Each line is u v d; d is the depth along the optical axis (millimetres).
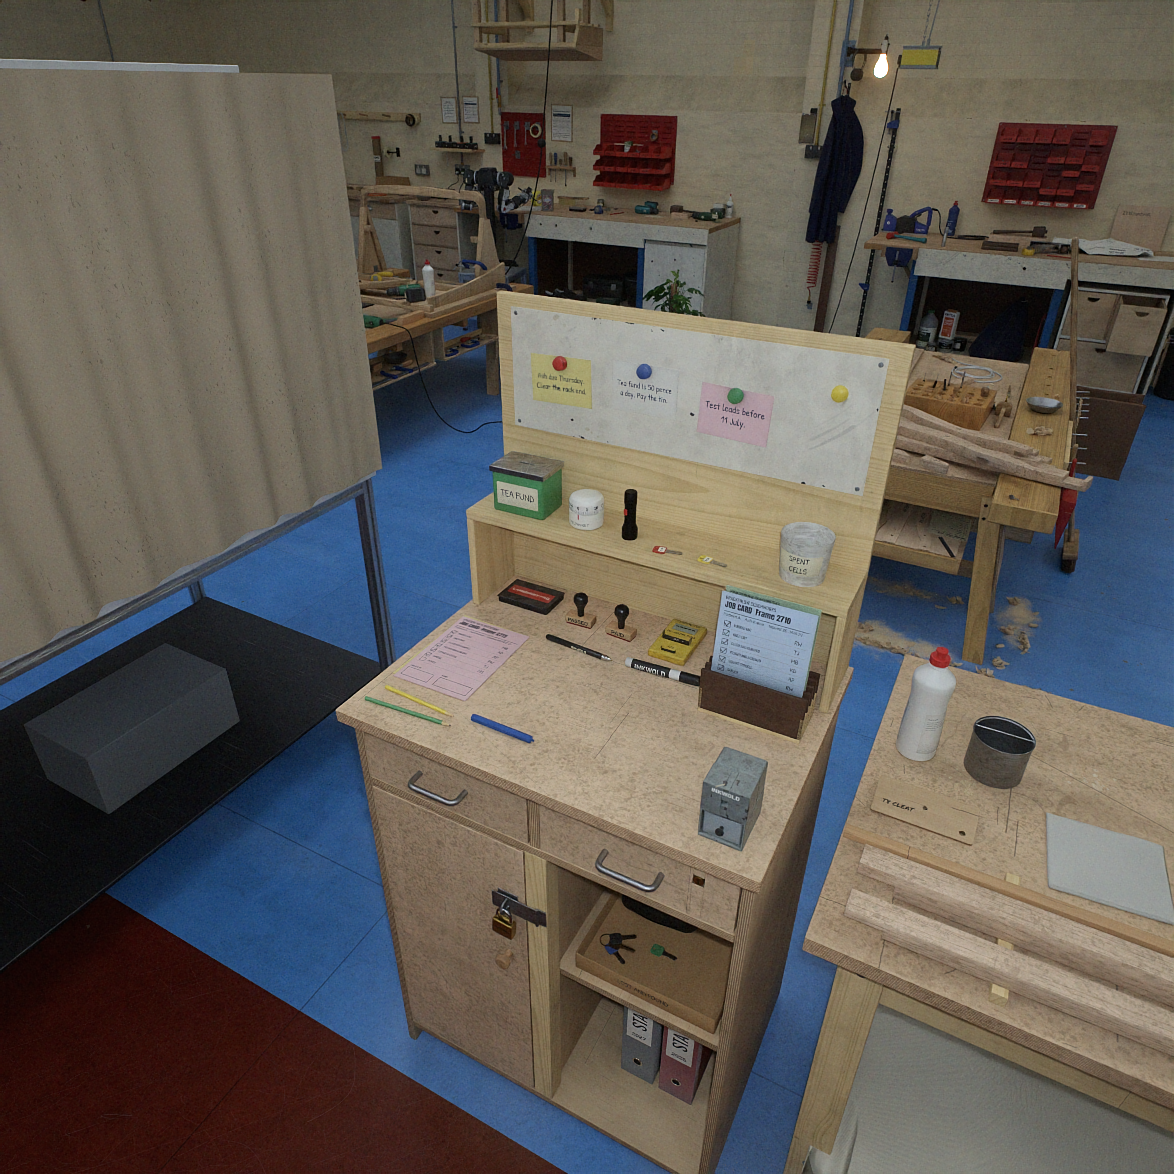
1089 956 1100
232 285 1742
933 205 6144
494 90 7306
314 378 1988
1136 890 1248
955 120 5848
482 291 5253
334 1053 1829
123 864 1976
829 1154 1476
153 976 1981
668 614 1588
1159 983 1068
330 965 2011
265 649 2726
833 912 1215
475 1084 1776
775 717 1292
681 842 1125
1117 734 1558
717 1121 1436
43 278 1406
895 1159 1472
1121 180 5570
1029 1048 1159
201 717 2291
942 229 6187
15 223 1347
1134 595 3524
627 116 6863
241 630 2818
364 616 3319
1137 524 4099
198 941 2062
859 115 6105
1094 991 1060
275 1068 1800
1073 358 3388
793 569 1298
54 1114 1715
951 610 3406
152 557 1725
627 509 1410
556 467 1485
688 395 1360
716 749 1283
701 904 1182
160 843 2032
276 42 8452
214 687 2304
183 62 8610
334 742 2687
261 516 1957
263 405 1894
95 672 2611
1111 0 5415
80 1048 1832
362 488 2284
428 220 7545
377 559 2426
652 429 1420
